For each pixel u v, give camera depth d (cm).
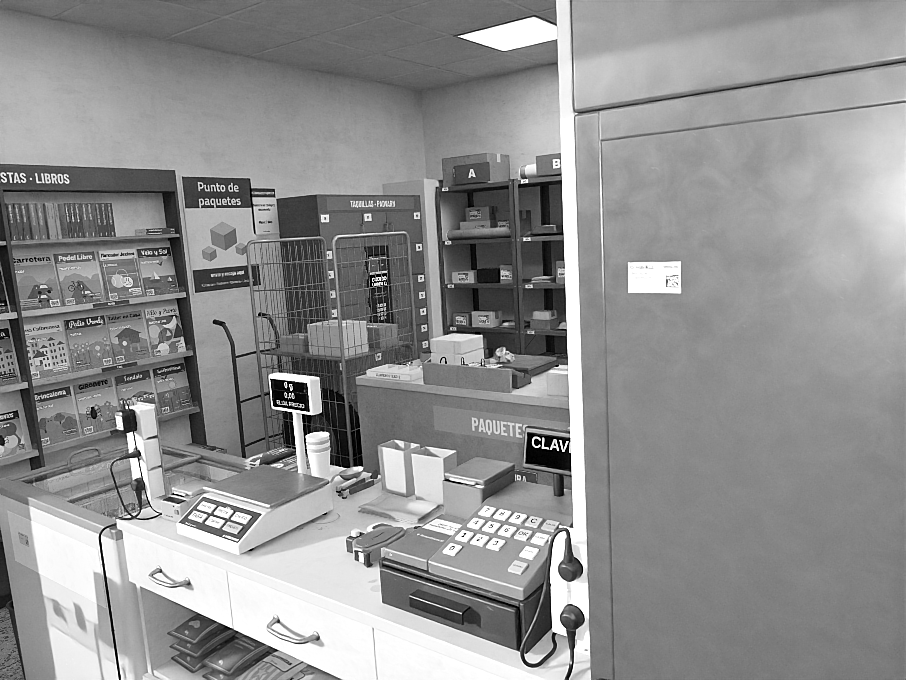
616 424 97.6
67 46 364.8
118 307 389.3
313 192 505.0
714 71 82.7
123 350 388.7
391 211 513.7
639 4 86.5
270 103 470.9
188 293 411.4
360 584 147.8
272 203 475.2
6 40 341.9
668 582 96.8
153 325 403.4
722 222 85.1
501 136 558.3
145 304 401.9
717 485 90.6
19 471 353.6
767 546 88.1
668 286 89.9
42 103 356.3
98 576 202.9
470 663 122.4
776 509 86.7
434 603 125.3
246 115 455.9
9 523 236.1
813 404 82.3
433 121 594.4
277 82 474.8
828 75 76.1
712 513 91.6
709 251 86.5
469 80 565.9
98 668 213.2
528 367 333.7
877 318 77.1
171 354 405.5
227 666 187.6
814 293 80.4
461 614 121.7
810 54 76.7
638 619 100.5
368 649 139.6
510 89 547.0
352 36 421.4
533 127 540.6
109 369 376.3
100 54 378.7
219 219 442.3
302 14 374.5
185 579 175.9
